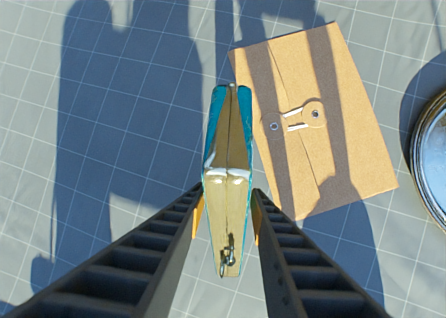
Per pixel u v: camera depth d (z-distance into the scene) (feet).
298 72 0.927
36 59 1.081
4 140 1.059
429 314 0.798
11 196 1.027
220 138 0.347
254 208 0.372
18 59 1.092
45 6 1.103
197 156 0.946
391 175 0.851
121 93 1.008
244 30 0.974
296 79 0.925
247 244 0.895
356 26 0.923
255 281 0.878
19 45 1.099
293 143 0.899
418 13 0.900
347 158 0.877
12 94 1.078
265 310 0.863
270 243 0.237
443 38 0.880
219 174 0.320
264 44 0.937
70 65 1.054
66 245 0.975
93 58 1.043
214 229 0.427
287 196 0.879
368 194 0.855
